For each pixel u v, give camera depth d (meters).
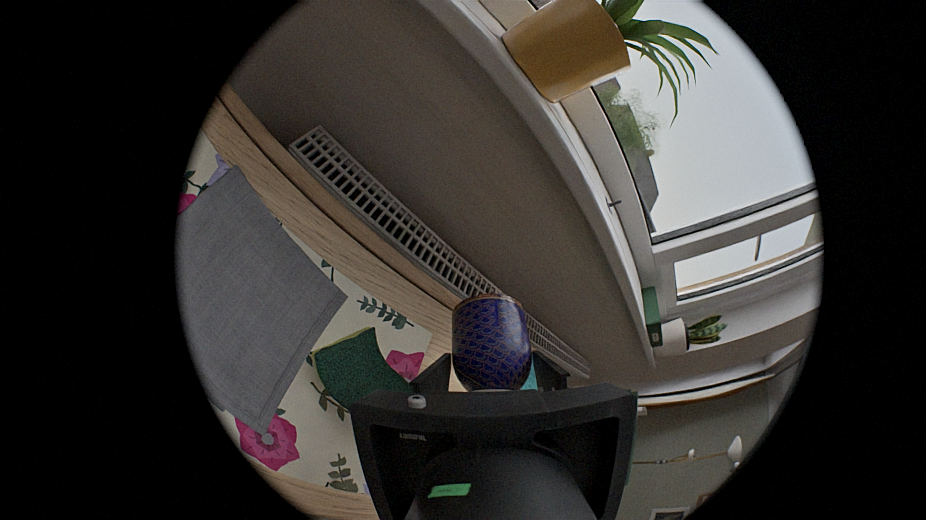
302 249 0.160
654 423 1.542
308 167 0.208
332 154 0.242
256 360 0.096
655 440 1.408
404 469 0.059
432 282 0.285
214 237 0.084
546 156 0.248
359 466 0.128
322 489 0.087
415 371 0.223
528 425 0.056
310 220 0.173
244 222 0.111
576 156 0.216
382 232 0.282
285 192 0.153
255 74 0.150
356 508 0.097
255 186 0.125
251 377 0.088
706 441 1.027
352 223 0.216
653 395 1.630
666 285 0.631
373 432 0.055
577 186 0.227
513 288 0.495
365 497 0.113
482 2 0.184
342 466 0.116
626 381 1.117
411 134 0.256
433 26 0.145
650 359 0.618
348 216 0.213
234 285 0.097
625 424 0.056
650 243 0.464
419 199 0.346
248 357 0.091
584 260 0.373
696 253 0.440
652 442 1.413
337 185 0.244
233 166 0.099
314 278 0.162
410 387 0.188
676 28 0.075
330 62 0.170
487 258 0.430
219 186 0.088
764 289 0.449
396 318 0.227
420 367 0.231
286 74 0.170
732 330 0.527
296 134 0.266
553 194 0.288
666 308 0.697
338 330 0.172
